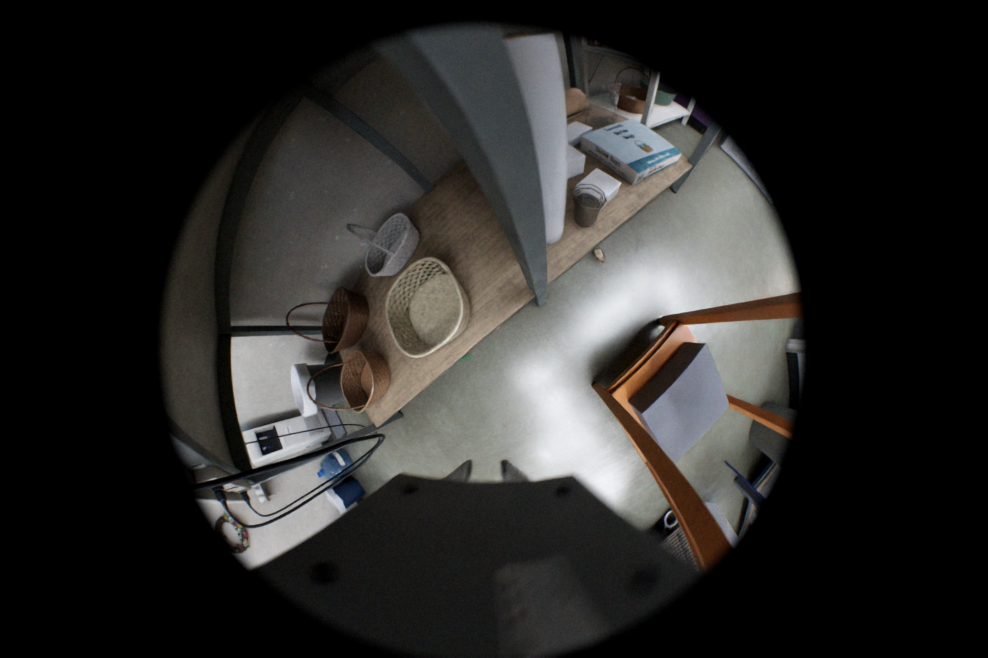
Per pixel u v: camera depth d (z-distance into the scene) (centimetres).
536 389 65.6
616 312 53.2
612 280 52.8
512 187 9.6
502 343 69.7
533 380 65.9
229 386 23.8
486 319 50.6
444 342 44.6
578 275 57.6
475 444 76.5
